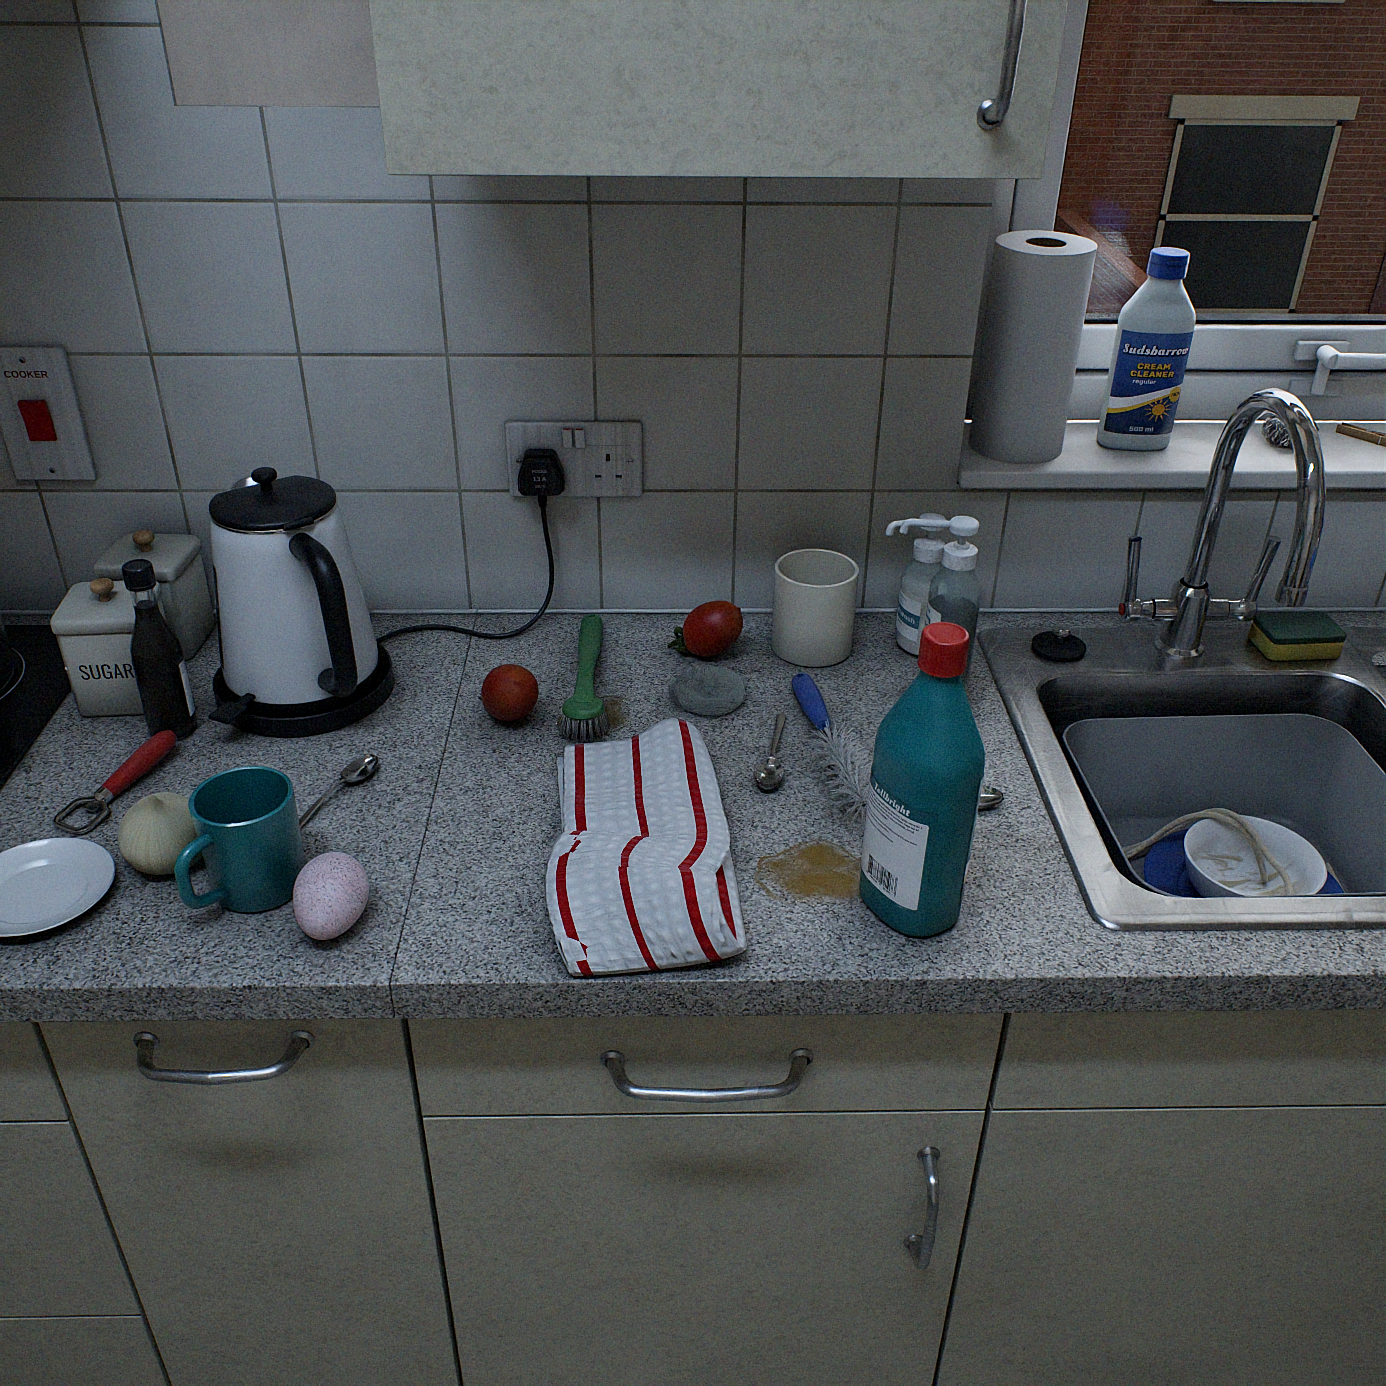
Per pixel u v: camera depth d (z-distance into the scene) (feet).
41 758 4.173
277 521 3.997
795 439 4.658
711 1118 3.789
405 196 4.183
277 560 4.037
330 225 4.225
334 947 3.470
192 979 3.367
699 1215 4.030
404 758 4.194
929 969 3.425
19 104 4.011
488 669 4.654
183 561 4.559
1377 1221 4.127
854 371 4.528
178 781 4.078
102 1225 3.987
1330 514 4.867
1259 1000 3.469
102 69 3.964
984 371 4.679
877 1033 3.615
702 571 4.933
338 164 4.126
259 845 3.456
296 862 3.591
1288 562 3.887
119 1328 4.276
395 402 4.549
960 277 4.363
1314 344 4.971
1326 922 3.573
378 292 4.344
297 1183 3.902
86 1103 3.692
